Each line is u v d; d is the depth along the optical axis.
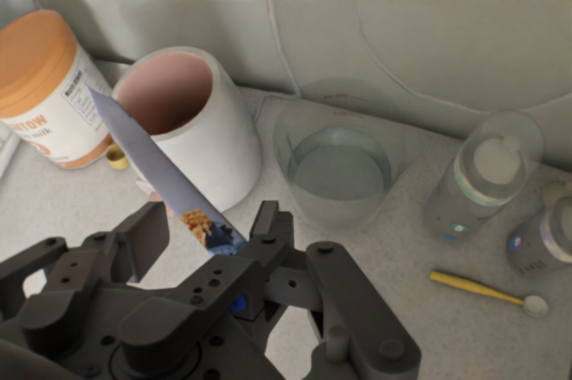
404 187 0.419
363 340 0.076
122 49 0.534
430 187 0.416
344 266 0.105
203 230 0.162
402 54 0.376
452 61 0.358
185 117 0.428
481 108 0.404
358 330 0.079
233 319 0.089
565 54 0.290
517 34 0.296
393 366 0.068
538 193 0.401
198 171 0.335
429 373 0.341
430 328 0.358
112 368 0.069
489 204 0.286
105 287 0.100
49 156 0.434
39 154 0.483
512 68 0.334
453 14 0.307
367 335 0.077
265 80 0.501
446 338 0.352
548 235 0.296
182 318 0.073
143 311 0.075
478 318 0.356
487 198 0.277
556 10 0.257
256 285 0.103
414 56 0.372
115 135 0.189
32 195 0.458
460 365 0.340
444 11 0.308
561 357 0.328
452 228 0.351
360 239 0.401
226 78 0.324
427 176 0.422
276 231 0.142
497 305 0.359
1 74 0.328
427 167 0.426
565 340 0.334
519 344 0.340
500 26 0.297
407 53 0.372
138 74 0.338
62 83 0.359
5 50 0.343
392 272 0.384
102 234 0.127
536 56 0.308
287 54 0.438
